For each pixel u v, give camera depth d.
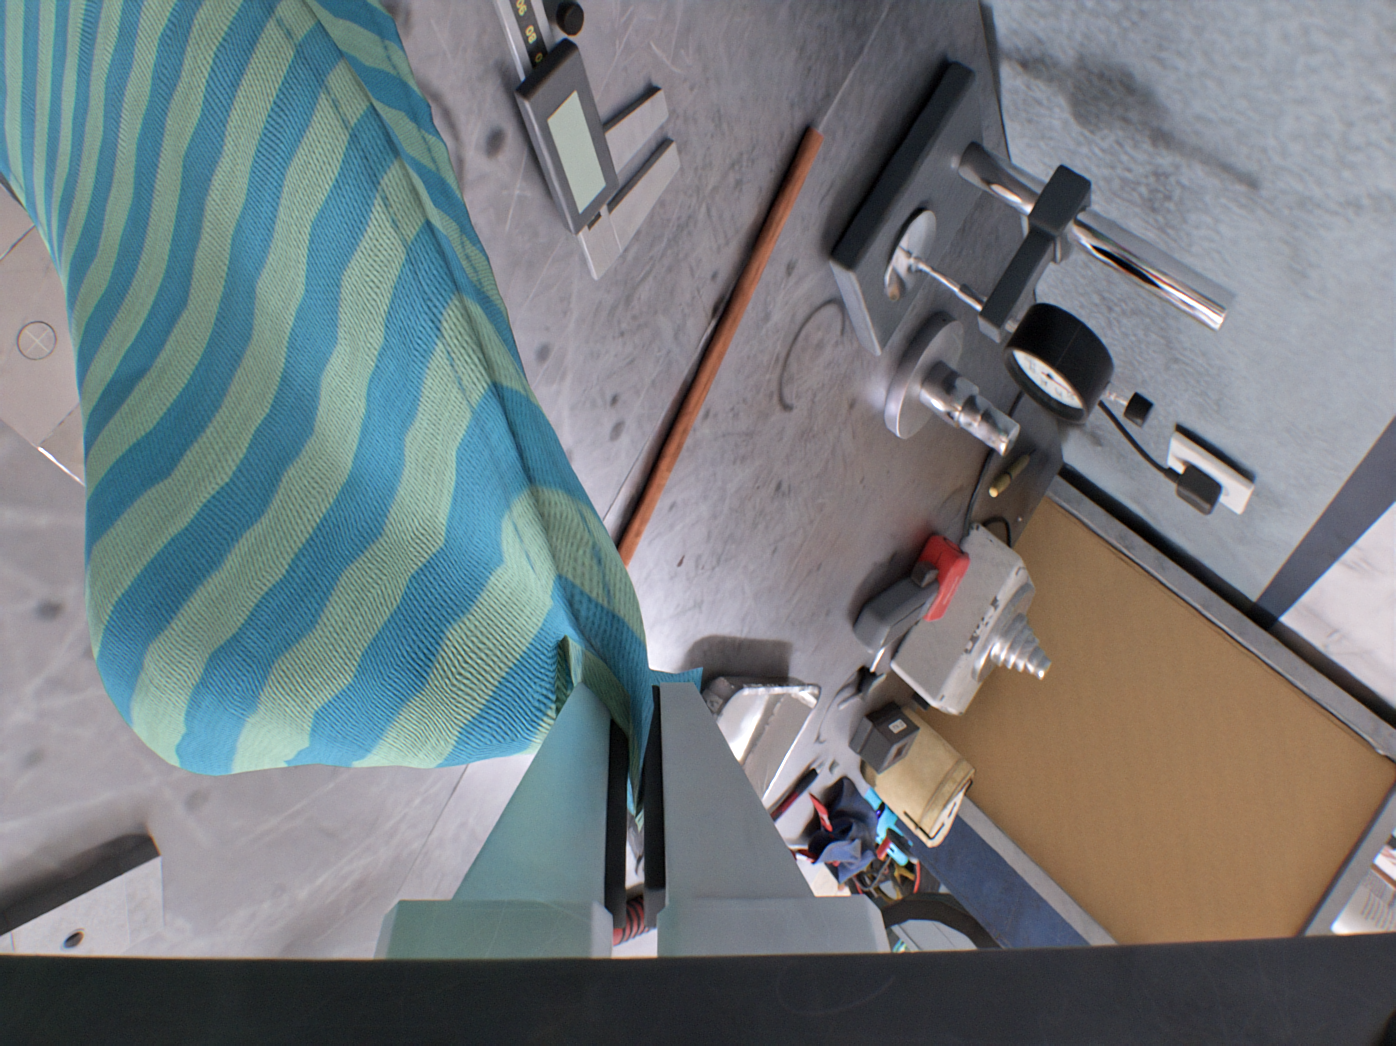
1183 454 0.906
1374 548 0.796
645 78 0.381
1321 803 1.178
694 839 0.083
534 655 0.106
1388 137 0.409
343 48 0.180
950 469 0.952
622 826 0.088
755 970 0.052
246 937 0.449
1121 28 0.485
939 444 0.887
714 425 0.555
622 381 0.467
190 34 0.121
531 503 0.090
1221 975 0.052
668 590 0.610
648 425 0.502
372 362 0.103
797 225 0.520
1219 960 0.053
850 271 0.553
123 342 0.137
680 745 0.095
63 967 0.050
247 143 0.113
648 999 0.051
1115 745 1.300
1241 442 0.824
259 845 0.424
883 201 0.554
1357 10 0.367
